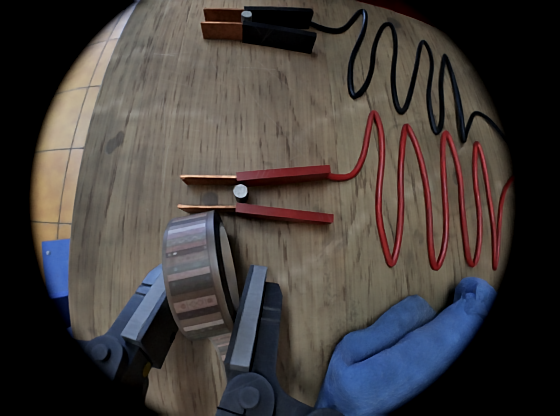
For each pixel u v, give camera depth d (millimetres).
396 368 69
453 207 119
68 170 801
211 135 110
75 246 92
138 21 121
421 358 70
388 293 104
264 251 102
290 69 124
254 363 54
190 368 88
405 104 126
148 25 121
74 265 90
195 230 63
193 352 89
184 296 54
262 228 104
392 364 70
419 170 121
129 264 93
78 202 96
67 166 807
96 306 88
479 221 117
